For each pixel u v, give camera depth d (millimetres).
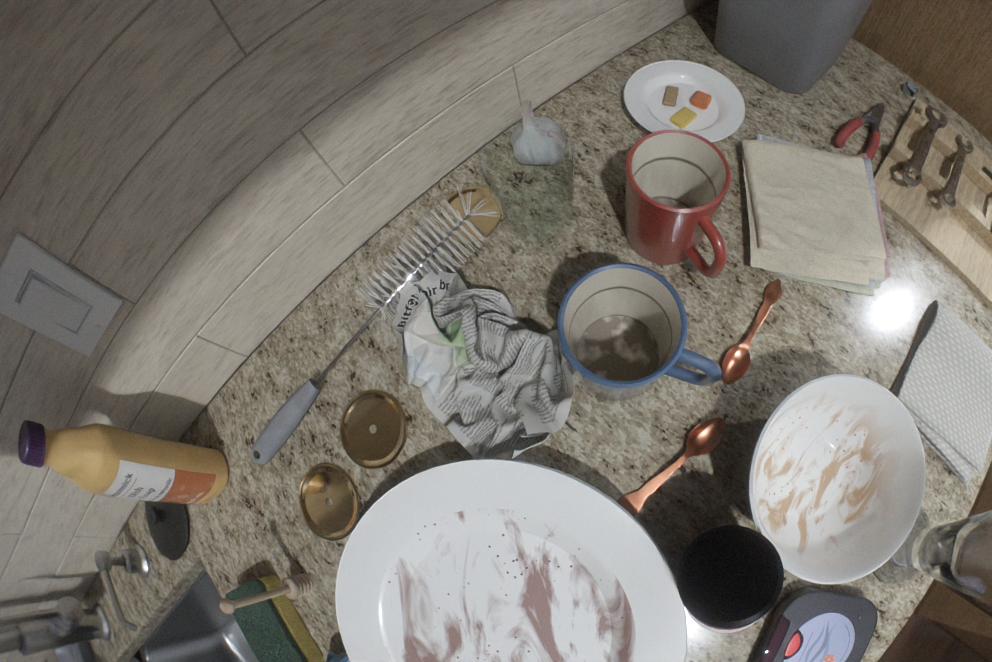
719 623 175
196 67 160
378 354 338
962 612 655
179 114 167
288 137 251
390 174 359
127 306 187
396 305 342
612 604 239
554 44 408
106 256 156
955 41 437
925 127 427
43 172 86
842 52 527
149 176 167
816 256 361
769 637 225
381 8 243
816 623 223
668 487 292
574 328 302
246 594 206
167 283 217
